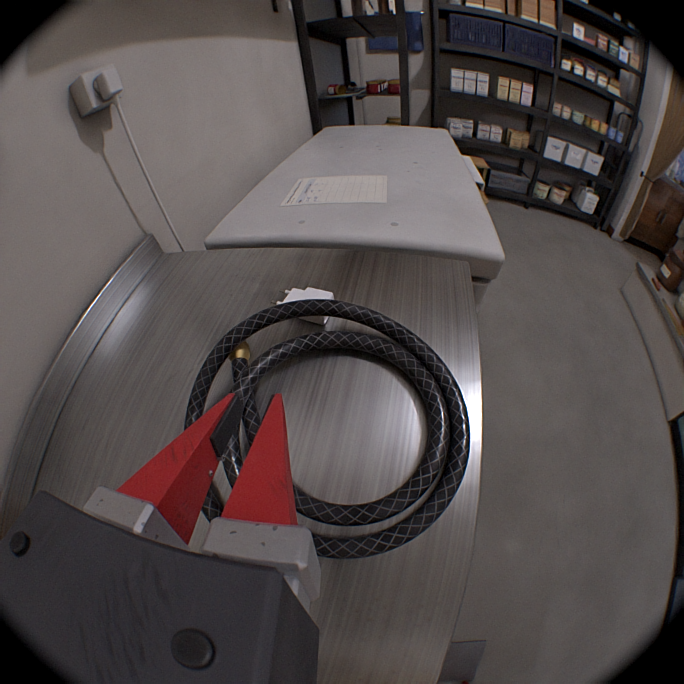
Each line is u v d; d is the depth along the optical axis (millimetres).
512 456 910
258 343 288
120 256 361
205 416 103
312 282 333
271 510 60
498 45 926
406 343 248
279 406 111
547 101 1319
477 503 174
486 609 576
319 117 985
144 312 348
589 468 788
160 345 305
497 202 2048
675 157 589
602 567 506
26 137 120
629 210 1385
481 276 391
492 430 989
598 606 396
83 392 276
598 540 590
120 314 357
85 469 211
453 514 172
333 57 1050
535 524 729
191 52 309
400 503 170
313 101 912
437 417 205
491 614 557
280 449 84
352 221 427
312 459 213
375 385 245
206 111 440
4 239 149
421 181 510
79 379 290
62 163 197
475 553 723
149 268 415
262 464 77
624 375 980
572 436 891
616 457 768
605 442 827
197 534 178
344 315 260
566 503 738
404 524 163
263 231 442
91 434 238
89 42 111
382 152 652
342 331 261
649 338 1001
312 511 174
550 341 1184
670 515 462
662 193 1030
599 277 1415
